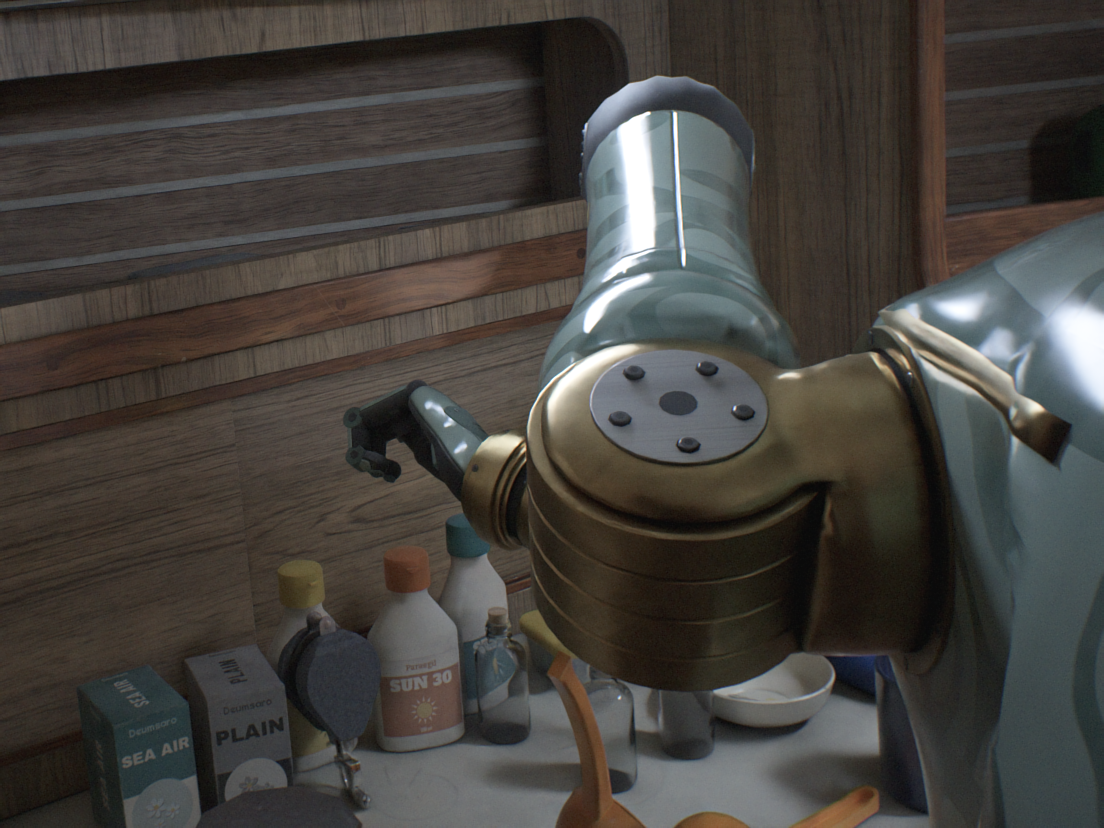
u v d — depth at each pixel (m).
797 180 1.185
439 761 1.081
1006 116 1.538
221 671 1.027
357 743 1.119
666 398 0.397
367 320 1.152
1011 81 1.532
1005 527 0.312
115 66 1.028
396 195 1.435
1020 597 0.296
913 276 1.104
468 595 1.131
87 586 1.073
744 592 0.380
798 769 1.025
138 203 1.375
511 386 1.261
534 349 1.268
